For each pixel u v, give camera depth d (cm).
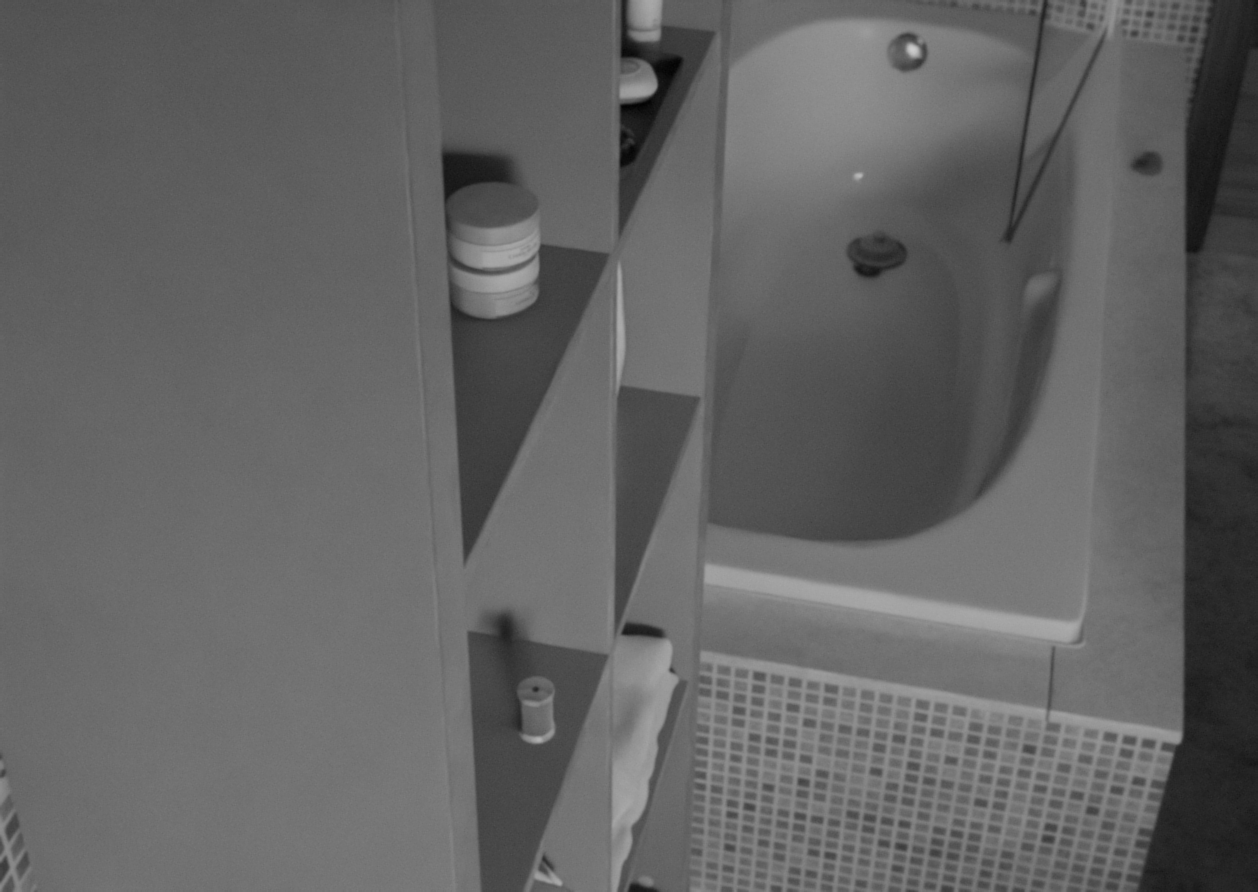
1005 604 219.4
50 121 83.1
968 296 338.4
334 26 76.9
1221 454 317.9
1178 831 251.5
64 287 88.6
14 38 80.9
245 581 97.5
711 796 231.8
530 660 148.8
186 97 80.6
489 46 119.7
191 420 91.7
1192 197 362.8
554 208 125.8
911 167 359.5
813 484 295.1
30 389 93.0
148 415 92.2
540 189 125.2
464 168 125.6
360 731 102.3
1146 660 216.7
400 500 91.5
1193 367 338.5
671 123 142.0
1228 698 271.5
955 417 309.2
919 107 353.7
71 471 95.7
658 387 178.0
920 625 221.1
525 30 118.5
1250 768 260.7
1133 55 344.0
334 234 83.1
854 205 361.7
